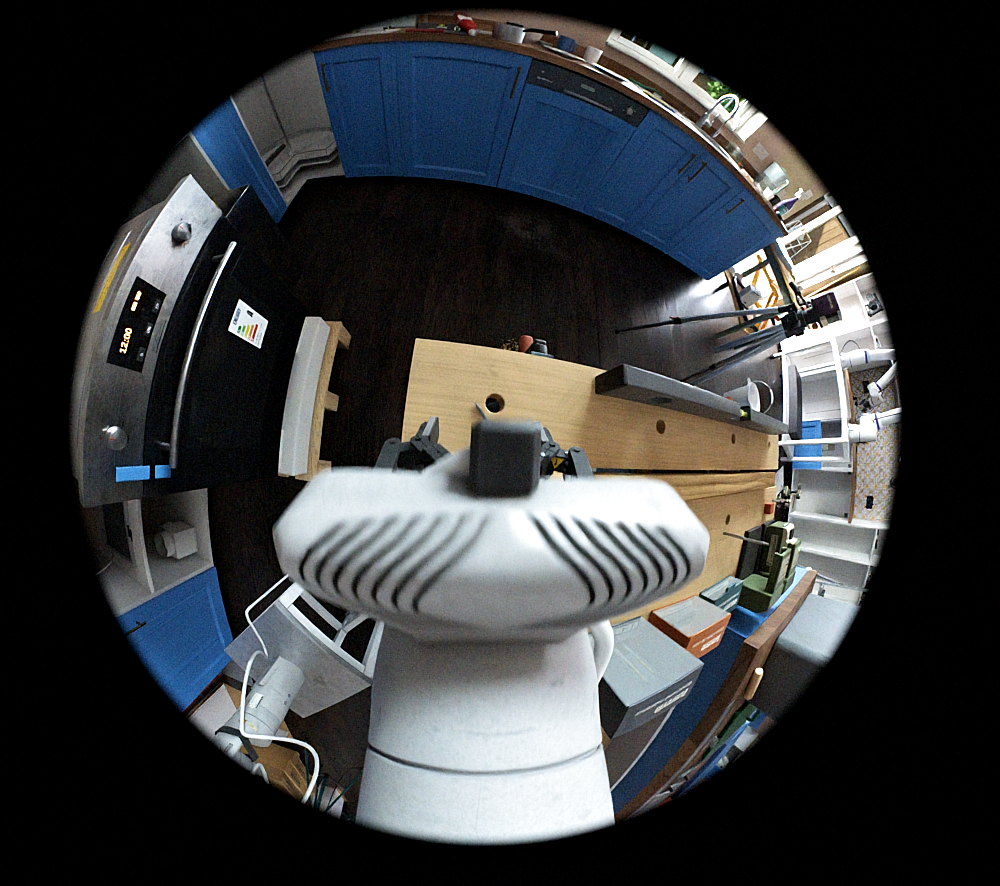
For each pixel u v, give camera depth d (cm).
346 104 48.3
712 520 29.7
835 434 117.2
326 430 93.1
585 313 120.3
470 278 110.1
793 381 141.5
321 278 96.6
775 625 20.7
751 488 30.1
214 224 22.0
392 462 14.6
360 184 103.6
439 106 58.5
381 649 5.1
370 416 97.2
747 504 32.5
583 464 15.5
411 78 41.7
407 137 74.4
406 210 107.4
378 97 48.9
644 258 137.1
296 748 59.0
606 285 125.7
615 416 26.9
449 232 110.6
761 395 159.8
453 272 108.8
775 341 44.1
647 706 11.9
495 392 24.5
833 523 103.2
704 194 74.4
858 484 80.5
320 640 35.4
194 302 24.8
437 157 89.6
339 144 70.3
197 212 16.9
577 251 124.5
